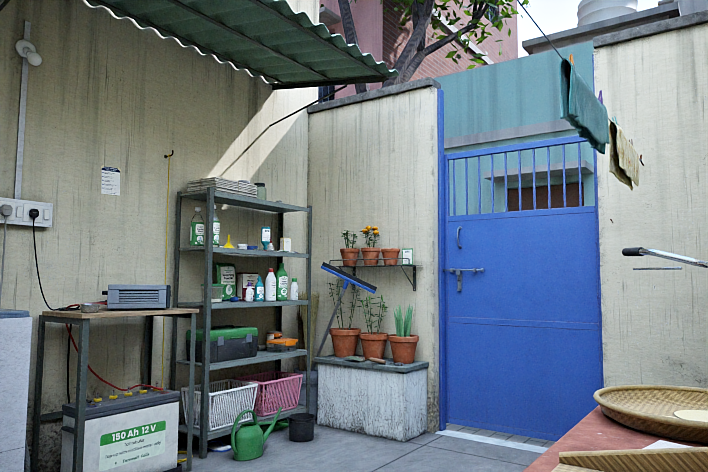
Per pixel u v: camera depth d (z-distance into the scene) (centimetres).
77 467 227.8
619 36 296.3
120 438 249.0
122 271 293.6
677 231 276.2
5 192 247.9
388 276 374.9
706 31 275.0
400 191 374.1
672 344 273.9
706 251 268.4
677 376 271.6
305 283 417.7
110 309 269.7
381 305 376.6
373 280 381.9
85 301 276.2
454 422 352.9
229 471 273.7
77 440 228.3
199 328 333.8
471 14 964.8
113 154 292.1
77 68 278.0
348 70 344.2
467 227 357.6
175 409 273.8
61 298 266.5
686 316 271.3
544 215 328.8
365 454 302.4
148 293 266.2
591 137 191.0
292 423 326.1
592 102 176.7
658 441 87.2
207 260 301.8
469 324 351.9
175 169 324.3
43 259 260.3
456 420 352.2
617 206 293.4
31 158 257.8
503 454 304.1
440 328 356.8
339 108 411.0
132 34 304.7
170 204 320.5
